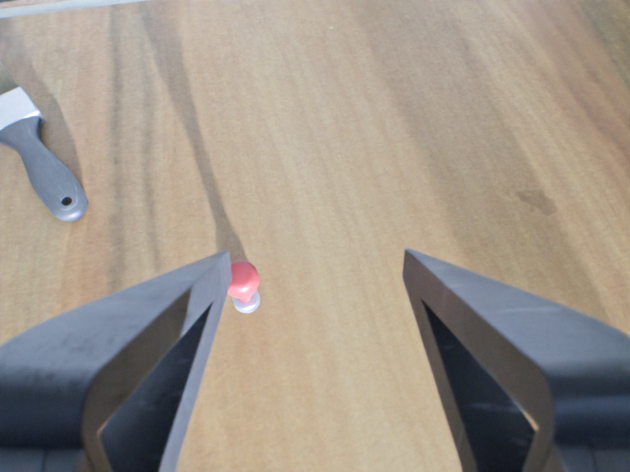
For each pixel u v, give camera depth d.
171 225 0.411
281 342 0.361
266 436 0.328
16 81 0.496
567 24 0.550
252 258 0.396
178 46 0.525
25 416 0.069
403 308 0.375
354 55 0.521
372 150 0.455
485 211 0.421
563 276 0.390
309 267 0.392
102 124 0.468
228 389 0.343
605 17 0.557
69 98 0.485
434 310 0.120
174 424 0.106
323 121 0.472
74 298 0.377
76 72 0.504
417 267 0.132
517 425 0.106
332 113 0.478
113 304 0.099
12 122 0.448
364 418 0.334
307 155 0.451
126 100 0.484
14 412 0.069
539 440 0.074
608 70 0.512
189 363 0.117
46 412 0.069
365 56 0.520
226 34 0.536
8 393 0.070
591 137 0.465
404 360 0.355
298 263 0.394
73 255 0.396
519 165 0.447
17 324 0.366
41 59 0.513
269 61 0.515
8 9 0.557
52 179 0.415
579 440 0.071
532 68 0.513
